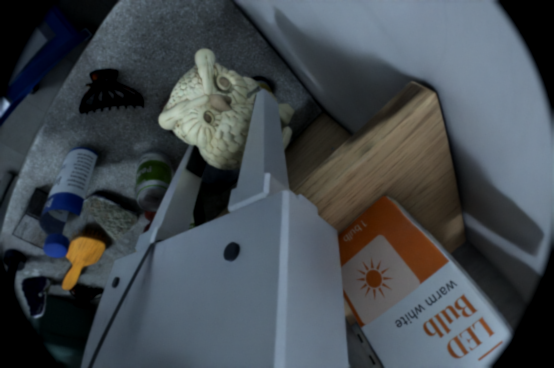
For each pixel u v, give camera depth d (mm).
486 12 59
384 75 160
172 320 80
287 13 223
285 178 120
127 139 463
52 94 1051
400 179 146
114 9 331
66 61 997
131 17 347
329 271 80
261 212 79
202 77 156
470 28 70
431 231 224
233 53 439
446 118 133
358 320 130
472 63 82
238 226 83
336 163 132
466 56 82
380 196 150
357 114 328
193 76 158
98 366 97
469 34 72
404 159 135
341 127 532
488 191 152
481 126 107
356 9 122
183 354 68
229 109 161
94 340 113
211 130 158
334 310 74
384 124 123
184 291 84
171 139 497
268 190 94
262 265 67
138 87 415
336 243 92
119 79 395
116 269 139
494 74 76
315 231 82
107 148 458
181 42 397
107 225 514
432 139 133
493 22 59
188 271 89
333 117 562
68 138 418
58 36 773
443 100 121
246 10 376
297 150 588
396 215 138
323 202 132
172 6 359
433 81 116
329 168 133
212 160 172
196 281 83
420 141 130
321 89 406
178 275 92
